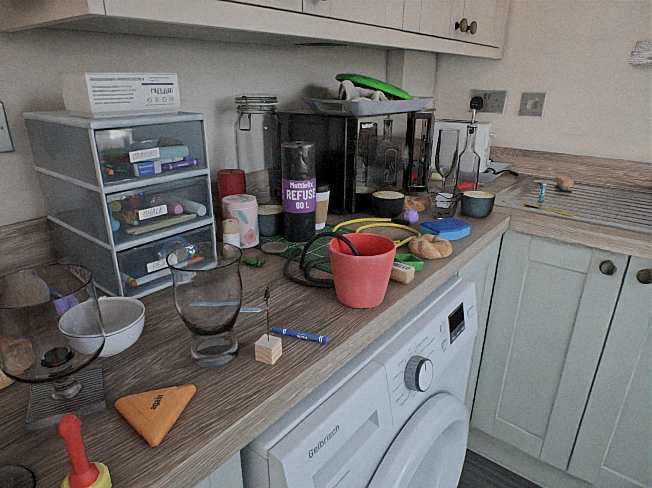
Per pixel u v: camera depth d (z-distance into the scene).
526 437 1.322
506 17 1.538
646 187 1.420
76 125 0.602
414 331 0.739
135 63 0.883
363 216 1.122
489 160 1.574
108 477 0.369
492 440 1.463
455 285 0.904
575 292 1.118
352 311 0.668
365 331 0.634
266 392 0.495
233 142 1.131
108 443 0.423
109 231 0.633
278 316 0.652
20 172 0.768
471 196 1.103
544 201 1.295
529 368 1.259
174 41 0.937
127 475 0.389
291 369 0.535
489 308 1.403
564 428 1.235
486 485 1.398
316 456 0.533
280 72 1.202
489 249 1.128
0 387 0.488
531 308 1.204
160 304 0.683
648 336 1.039
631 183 1.444
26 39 0.727
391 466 0.666
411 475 0.679
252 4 0.678
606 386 1.128
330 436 0.553
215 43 1.018
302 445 0.513
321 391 0.590
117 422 0.449
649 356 1.050
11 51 0.715
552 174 1.591
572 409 1.204
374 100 1.062
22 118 0.751
